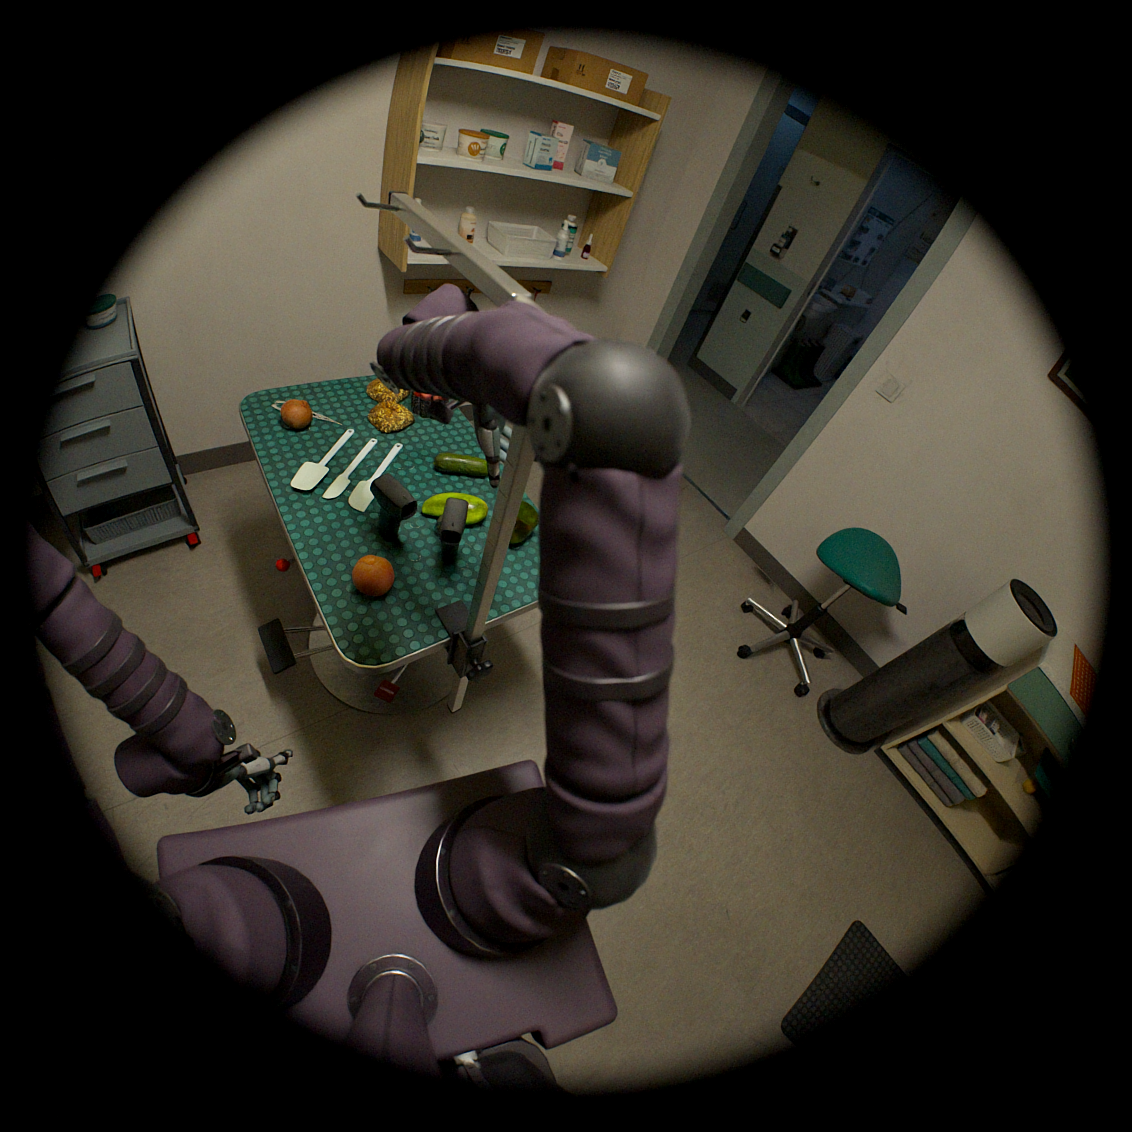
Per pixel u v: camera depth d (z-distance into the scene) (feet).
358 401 4.134
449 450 4.054
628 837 1.098
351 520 3.296
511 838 1.389
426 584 3.142
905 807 6.050
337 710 4.905
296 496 3.287
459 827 1.601
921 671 5.300
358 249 5.365
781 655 7.206
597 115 5.553
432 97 4.420
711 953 4.353
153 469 4.531
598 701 0.969
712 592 7.649
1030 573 5.135
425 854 1.588
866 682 6.122
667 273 7.940
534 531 3.731
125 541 5.010
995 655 4.562
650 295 8.376
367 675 5.158
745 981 4.232
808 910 4.853
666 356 8.957
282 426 3.680
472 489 3.832
